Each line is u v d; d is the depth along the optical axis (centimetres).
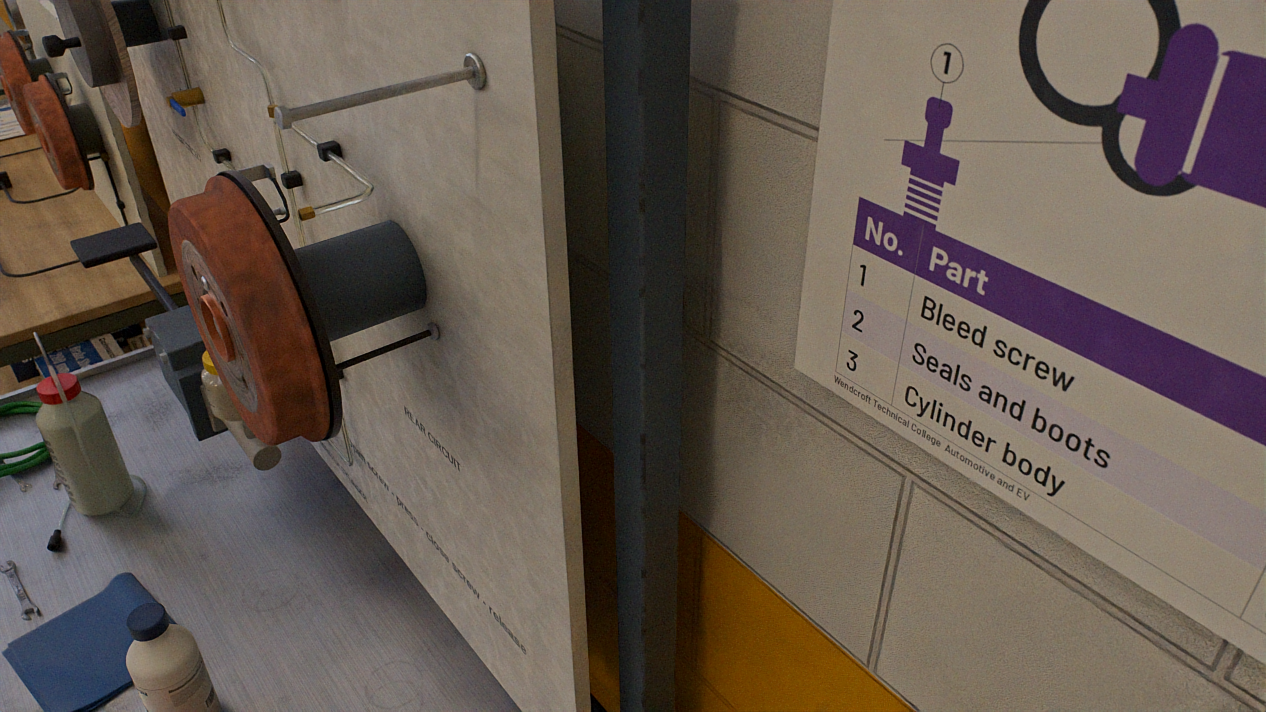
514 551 91.4
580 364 96.1
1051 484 53.4
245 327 71.3
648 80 59.4
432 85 62.6
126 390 172.2
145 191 236.7
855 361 62.4
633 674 92.2
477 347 81.1
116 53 121.0
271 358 72.2
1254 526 45.0
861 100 54.7
